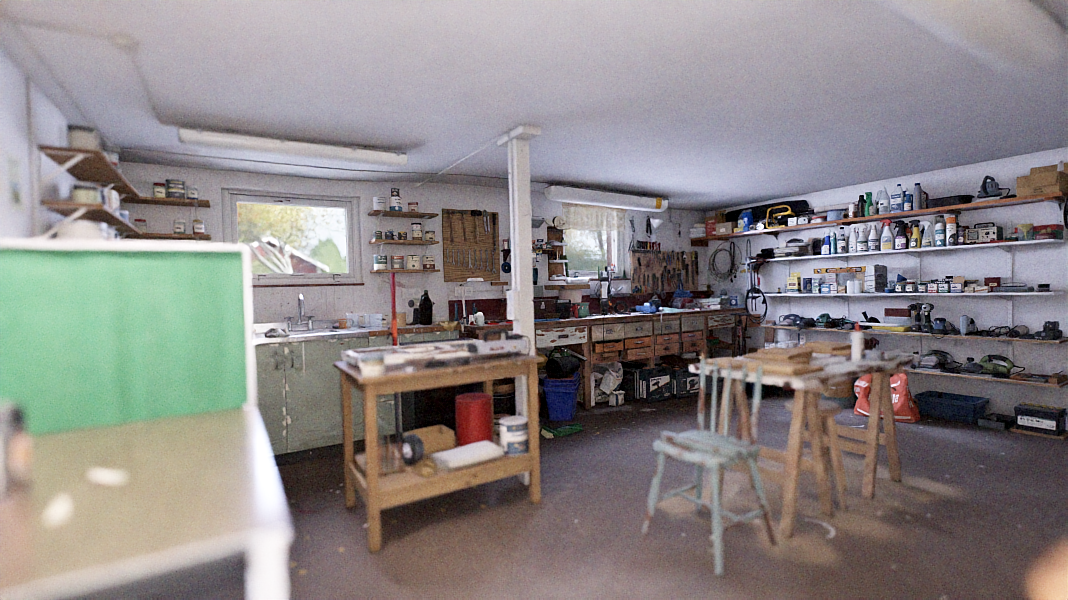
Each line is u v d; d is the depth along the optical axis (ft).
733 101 8.431
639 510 8.518
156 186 11.385
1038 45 5.659
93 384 5.401
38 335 5.164
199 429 5.166
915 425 12.969
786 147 11.423
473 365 8.183
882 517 8.025
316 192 13.175
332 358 11.596
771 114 9.141
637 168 13.676
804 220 16.696
